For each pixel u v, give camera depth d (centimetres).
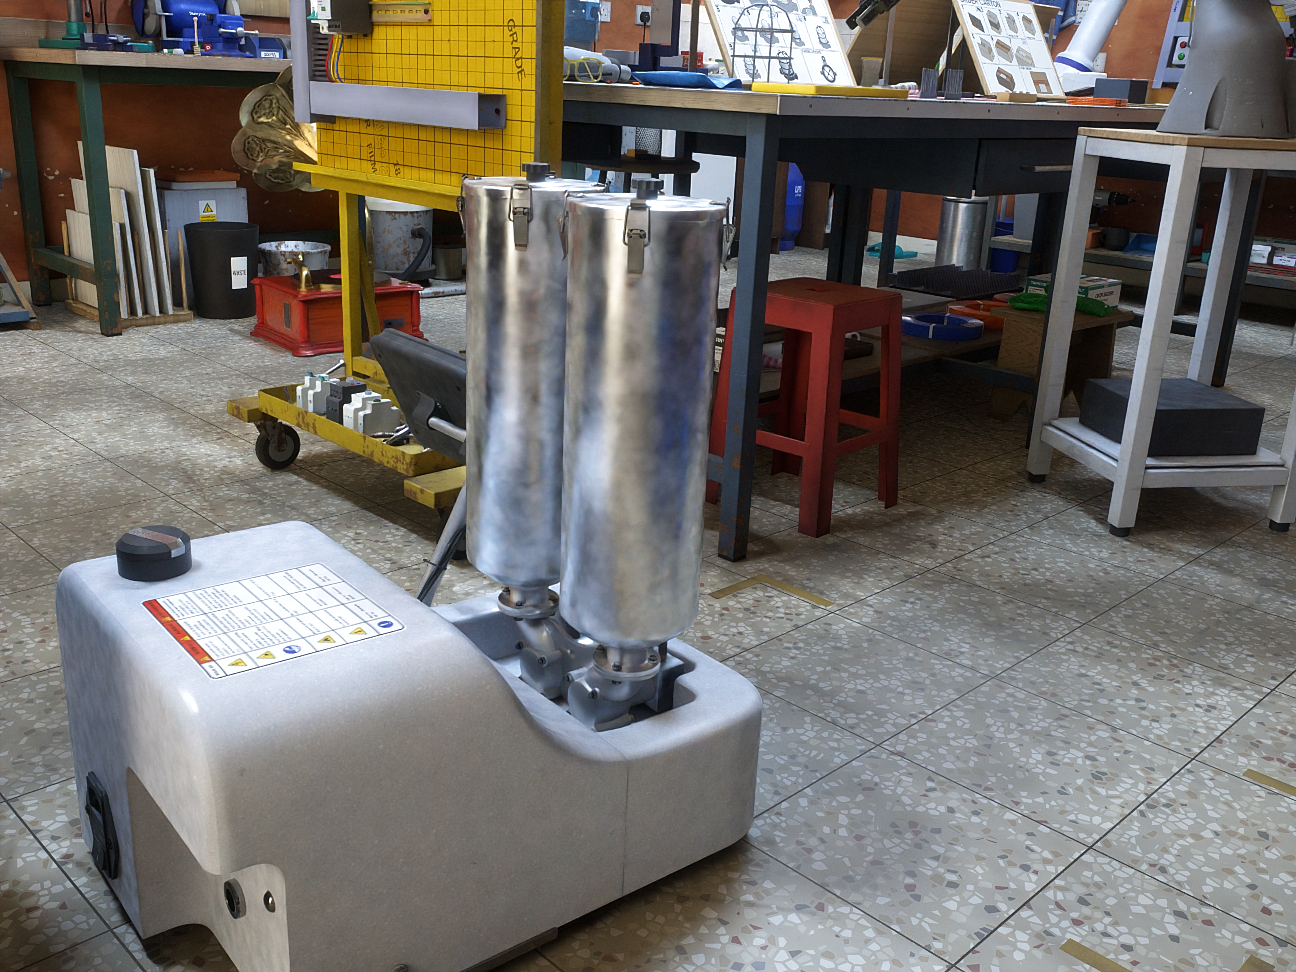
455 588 204.9
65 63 349.8
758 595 207.8
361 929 104.9
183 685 96.0
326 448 276.2
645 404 116.9
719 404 246.6
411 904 107.7
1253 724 172.2
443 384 167.2
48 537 218.4
